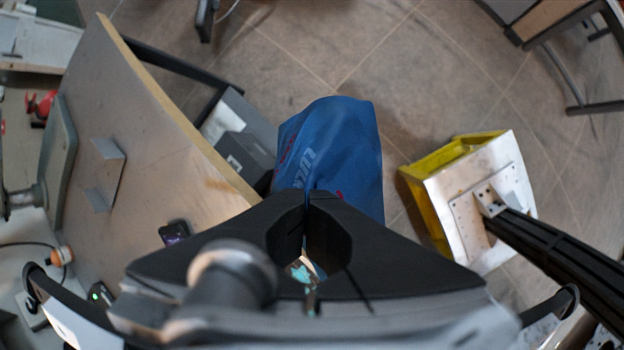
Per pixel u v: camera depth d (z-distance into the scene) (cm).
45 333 19.0
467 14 92.5
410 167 89.8
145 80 30.9
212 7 76.6
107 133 32.0
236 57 115.5
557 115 87.1
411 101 103.4
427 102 102.1
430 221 92.5
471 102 98.0
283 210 9.1
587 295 14.0
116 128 31.5
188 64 71.8
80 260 38.5
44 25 63.3
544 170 92.3
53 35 71.2
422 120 103.3
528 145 93.5
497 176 56.2
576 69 78.0
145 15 124.6
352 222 8.4
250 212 8.6
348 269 5.6
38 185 33.5
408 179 86.5
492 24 90.1
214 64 118.0
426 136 103.7
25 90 49.2
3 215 19.0
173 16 120.4
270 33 111.3
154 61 57.0
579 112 71.6
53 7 92.0
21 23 36.7
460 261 61.0
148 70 126.5
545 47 69.6
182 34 120.1
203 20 70.0
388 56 103.0
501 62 92.1
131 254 33.3
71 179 35.9
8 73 35.6
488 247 58.1
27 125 47.3
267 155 92.2
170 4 120.2
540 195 93.9
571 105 83.2
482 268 59.8
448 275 5.2
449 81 99.0
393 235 7.5
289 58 111.0
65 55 76.6
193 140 29.6
